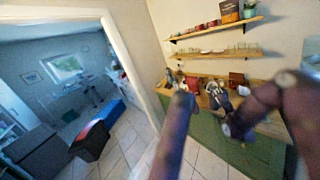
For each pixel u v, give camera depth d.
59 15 0.651
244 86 0.772
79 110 2.664
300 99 0.209
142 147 1.304
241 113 0.349
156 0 1.191
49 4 0.625
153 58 1.363
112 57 3.750
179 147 0.245
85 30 2.814
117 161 1.232
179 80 1.287
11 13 0.510
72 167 1.328
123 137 1.536
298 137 0.196
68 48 2.786
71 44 2.843
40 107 2.326
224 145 0.805
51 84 2.488
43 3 0.605
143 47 1.231
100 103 2.846
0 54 1.979
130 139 1.468
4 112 1.506
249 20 0.569
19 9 0.530
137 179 1.012
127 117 1.943
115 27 0.949
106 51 3.593
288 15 0.572
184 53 1.199
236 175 0.844
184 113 0.294
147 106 1.202
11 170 1.192
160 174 0.215
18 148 1.113
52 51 2.540
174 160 0.227
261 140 0.565
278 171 0.568
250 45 0.753
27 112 1.877
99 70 3.369
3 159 1.177
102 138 1.478
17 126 1.578
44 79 2.404
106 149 1.430
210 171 0.912
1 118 1.497
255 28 0.693
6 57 2.028
